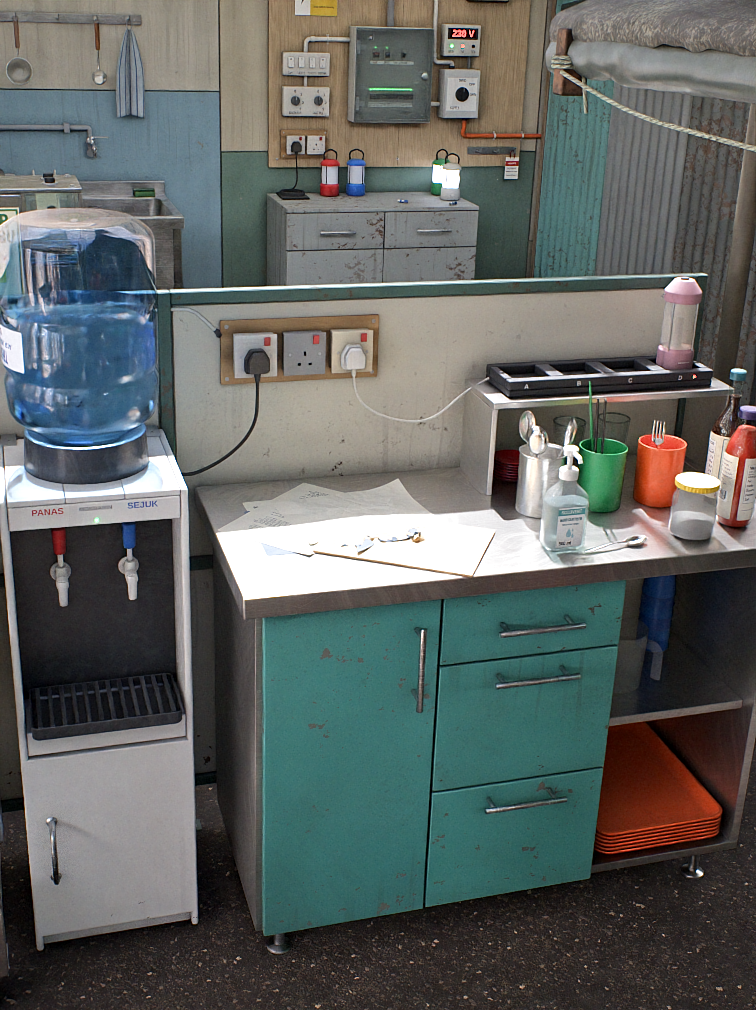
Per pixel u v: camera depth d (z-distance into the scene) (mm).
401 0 5868
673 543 2379
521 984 2477
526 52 6127
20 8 5445
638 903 2708
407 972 2496
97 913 2491
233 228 6063
